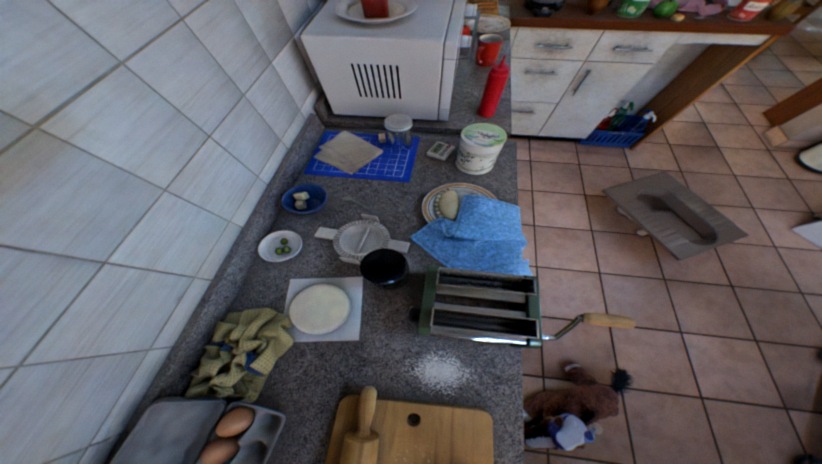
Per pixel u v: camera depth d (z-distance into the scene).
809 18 2.898
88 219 0.322
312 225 0.656
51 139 0.282
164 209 0.410
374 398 0.428
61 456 0.333
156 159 0.387
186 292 0.470
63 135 0.290
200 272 0.492
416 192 0.703
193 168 0.446
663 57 1.518
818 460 0.997
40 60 0.266
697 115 2.111
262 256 0.592
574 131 1.805
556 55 1.319
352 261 0.568
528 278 0.431
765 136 1.973
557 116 1.695
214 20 0.442
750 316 1.327
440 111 0.765
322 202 0.678
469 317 0.444
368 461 0.379
